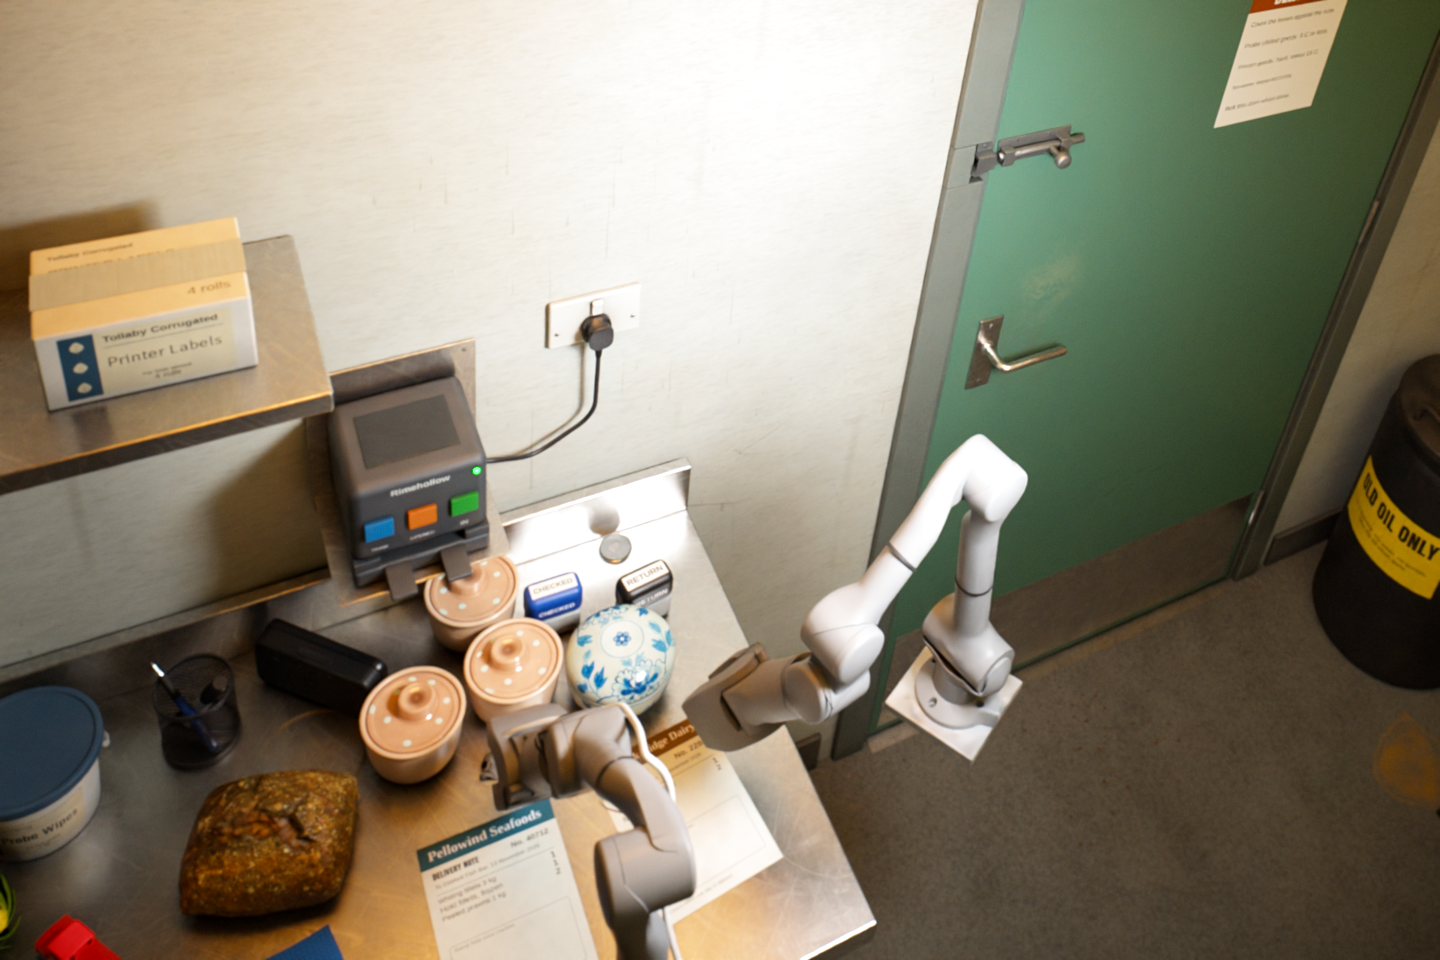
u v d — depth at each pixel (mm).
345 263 1591
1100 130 2155
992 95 1967
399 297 1653
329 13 1427
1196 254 2470
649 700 1761
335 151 1512
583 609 1909
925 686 1868
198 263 1356
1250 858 2704
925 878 2569
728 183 1823
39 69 1312
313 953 1514
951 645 1804
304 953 1512
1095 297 2381
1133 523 2868
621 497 1984
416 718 1666
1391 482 2904
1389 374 3115
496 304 1732
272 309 1442
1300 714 2981
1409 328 3047
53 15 1293
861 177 1943
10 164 1343
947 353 2245
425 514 1634
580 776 1352
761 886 1654
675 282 1867
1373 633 3024
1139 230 2345
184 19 1356
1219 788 2812
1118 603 3019
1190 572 3120
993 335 2281
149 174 1419
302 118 1472
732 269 1908
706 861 1665
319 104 1474
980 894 2562
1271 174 2459
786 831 1711
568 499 1944
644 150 1725
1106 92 2116
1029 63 1996
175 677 1664
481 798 1681
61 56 1316
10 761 1520
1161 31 2107
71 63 1324
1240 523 3120
